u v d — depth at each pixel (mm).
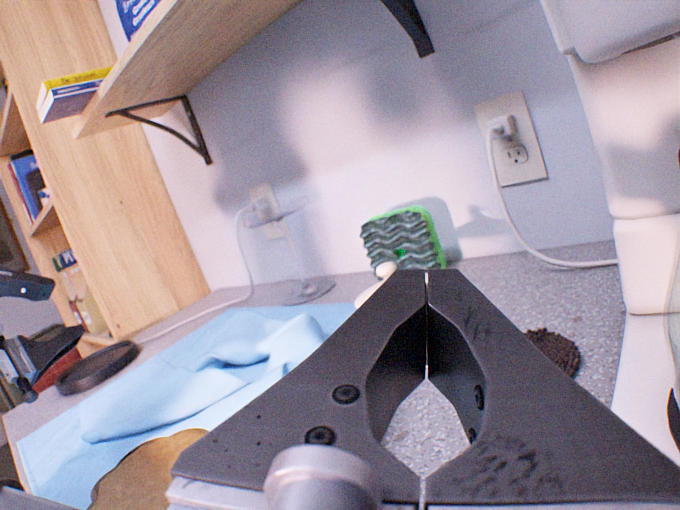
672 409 160
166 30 513
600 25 96
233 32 625
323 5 583
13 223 2046
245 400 407
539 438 63
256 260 950
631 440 57
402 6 477
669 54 173
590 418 64
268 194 827
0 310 1952
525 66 450
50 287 409
